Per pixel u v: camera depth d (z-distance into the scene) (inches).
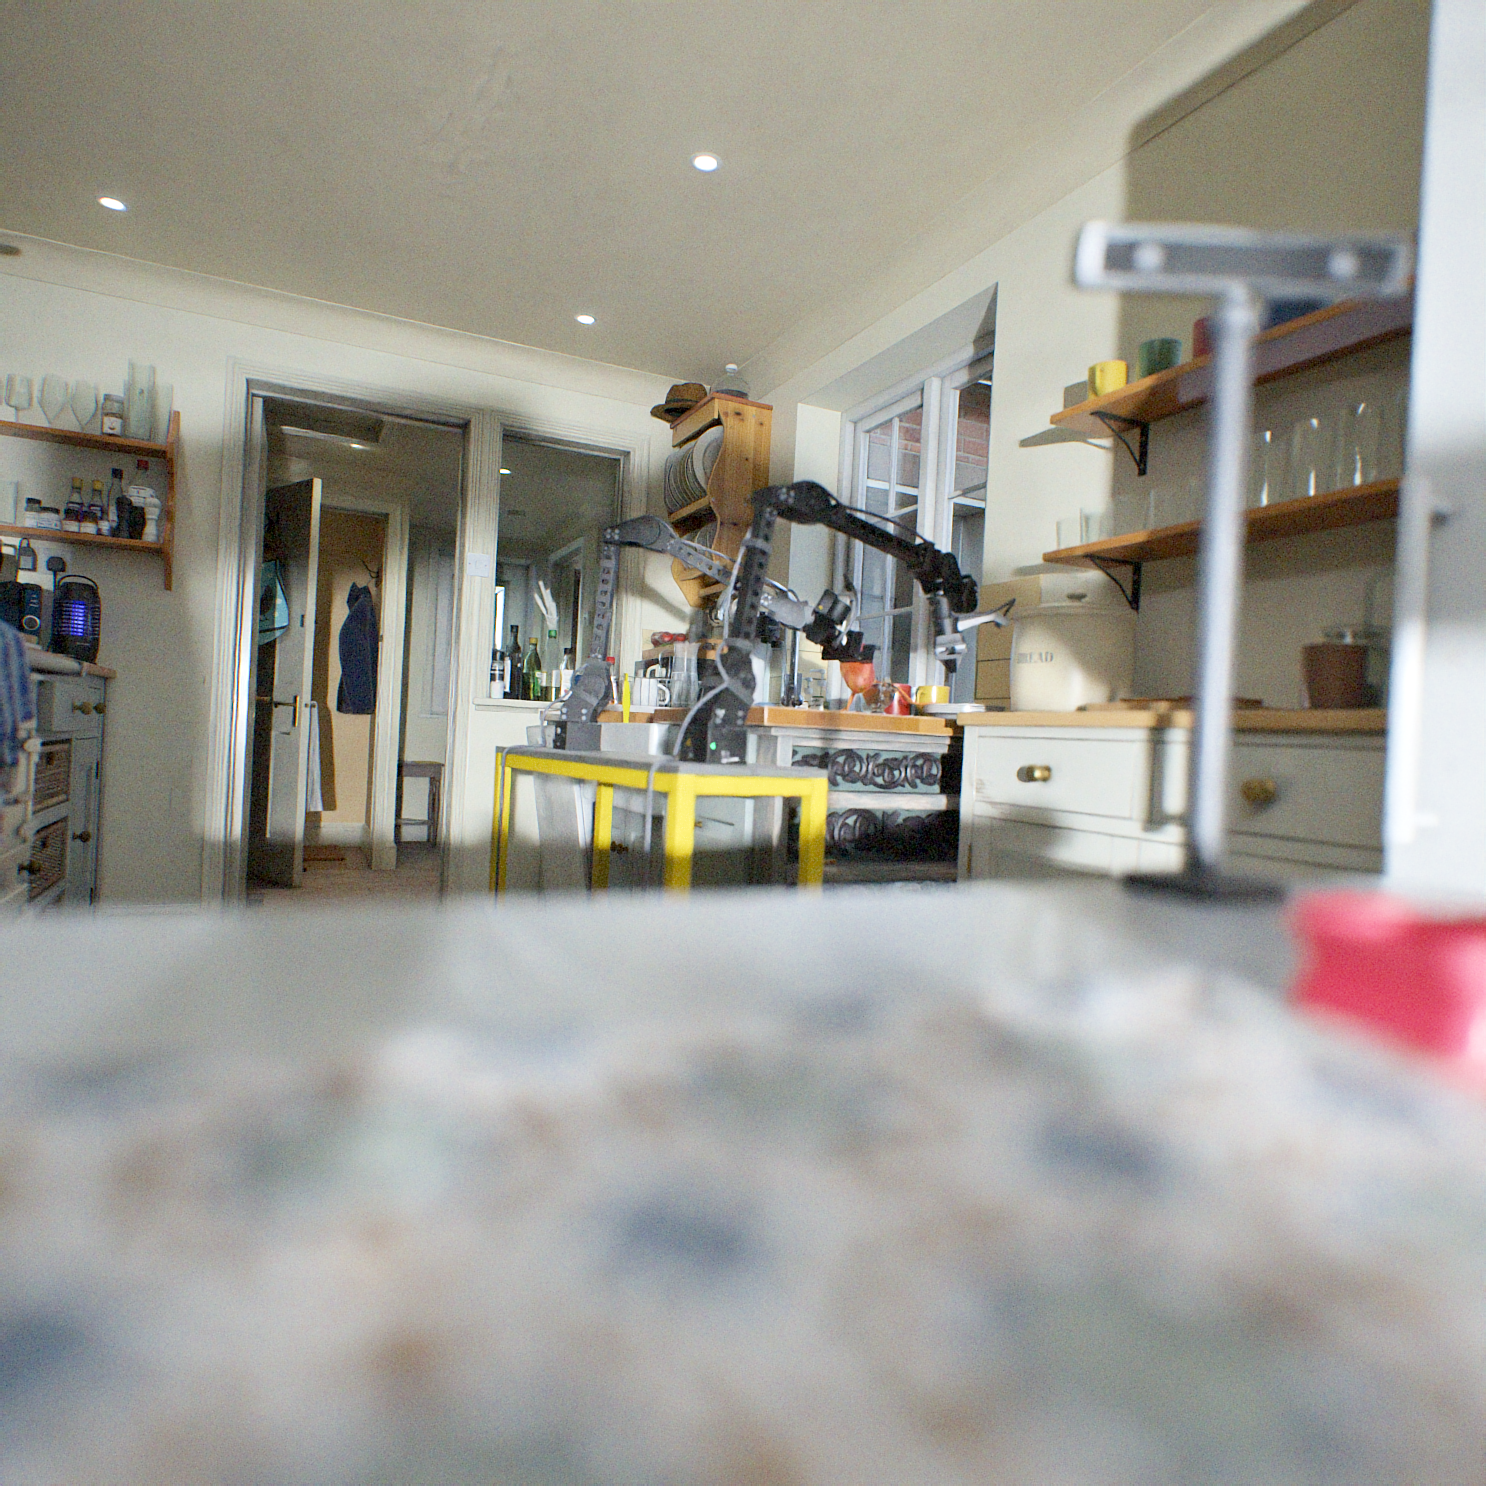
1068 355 91.50
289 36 82.08
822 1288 5.01
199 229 115.78
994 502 100.20
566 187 102.74
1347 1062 9.35
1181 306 79.98
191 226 115.16
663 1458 3.77
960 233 105.45
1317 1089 8.52
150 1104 6.89
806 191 101.16
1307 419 69.56
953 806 90.62
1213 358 20.77
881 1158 6.62
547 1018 9.55
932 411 123.38
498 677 148.99
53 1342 4.27
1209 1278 5.30
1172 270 20.39
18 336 122.45
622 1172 6.21
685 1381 4.23
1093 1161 6.75
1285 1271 5.41
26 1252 4.96
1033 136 90.23
